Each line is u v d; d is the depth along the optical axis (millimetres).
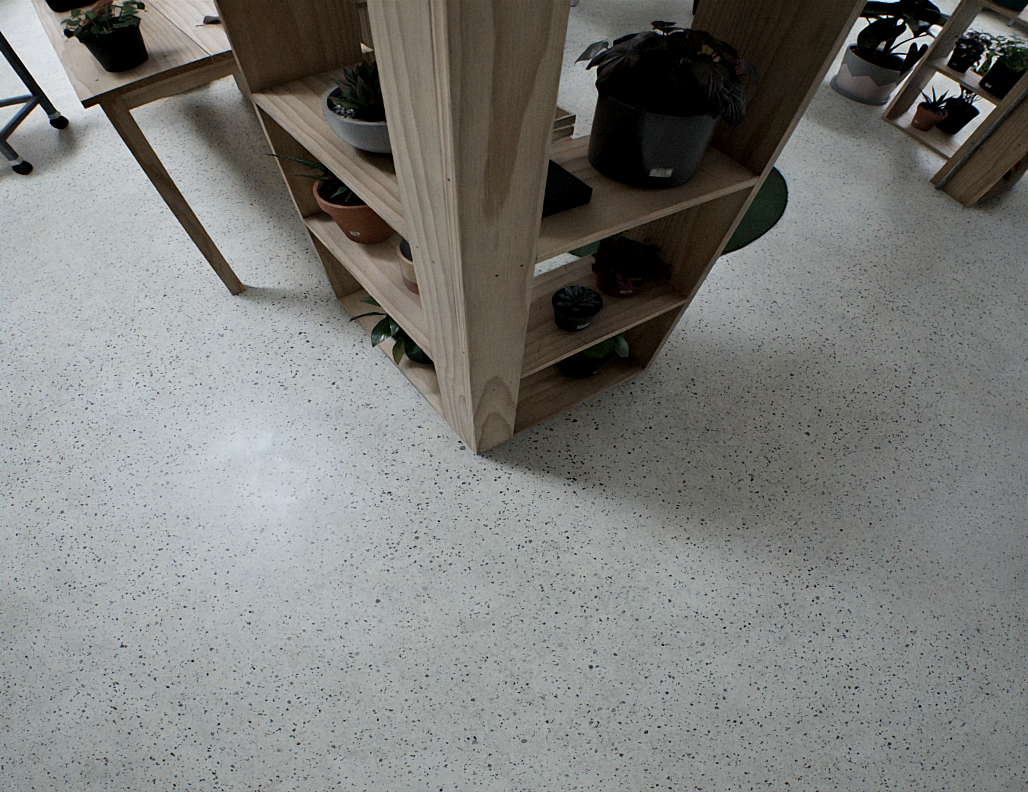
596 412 1289
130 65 716
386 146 618
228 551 1113
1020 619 1102
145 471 1177
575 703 1017
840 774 953
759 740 988
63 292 1385
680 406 1305
